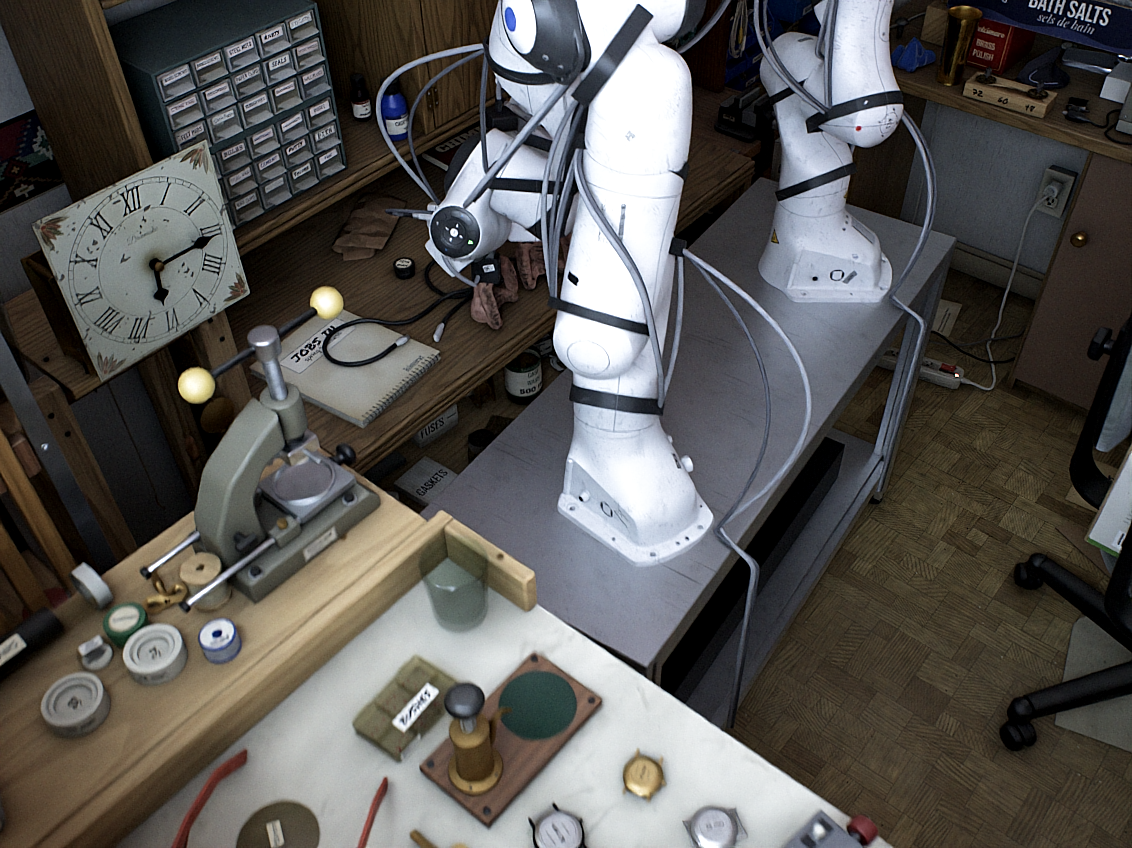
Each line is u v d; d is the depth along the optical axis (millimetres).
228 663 967
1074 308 2368
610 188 1101
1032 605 2158
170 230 1304
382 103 1789
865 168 2594
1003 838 1818
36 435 1034
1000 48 2243
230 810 921
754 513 1447
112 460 2011
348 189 1759
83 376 1344
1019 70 2291
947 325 2795
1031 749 1934
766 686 2040
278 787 936
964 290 2901
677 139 1070
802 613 2158
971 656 2076
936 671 2054
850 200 2618
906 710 1996
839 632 2123
